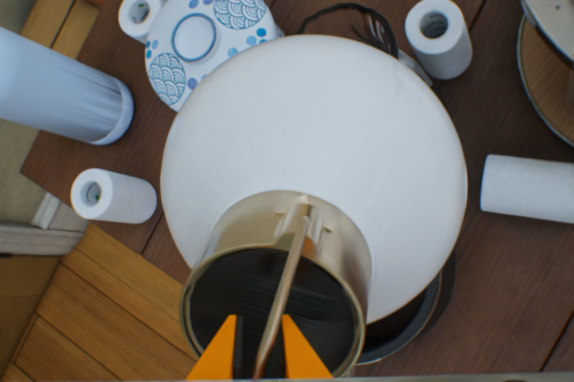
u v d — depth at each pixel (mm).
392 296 276
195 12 551
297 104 253
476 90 558
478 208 546
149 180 657
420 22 507
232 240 212
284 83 258
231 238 214
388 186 250
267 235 210
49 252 1516
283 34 601
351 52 269
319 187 239
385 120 255
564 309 514
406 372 550
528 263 527
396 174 253
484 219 543
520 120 542
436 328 546
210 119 267
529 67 522
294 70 260
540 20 329
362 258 229
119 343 1505
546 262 523
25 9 1149
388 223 250
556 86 513
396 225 253
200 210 262
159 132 659
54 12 1110
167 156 287
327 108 252
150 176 657
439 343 543
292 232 202
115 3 697
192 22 548
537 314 520
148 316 1488
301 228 196
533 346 518
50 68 552
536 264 525
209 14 546
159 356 1467
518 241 532
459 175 276
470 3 568
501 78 552
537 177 491
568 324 512
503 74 552
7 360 1586
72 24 1094
